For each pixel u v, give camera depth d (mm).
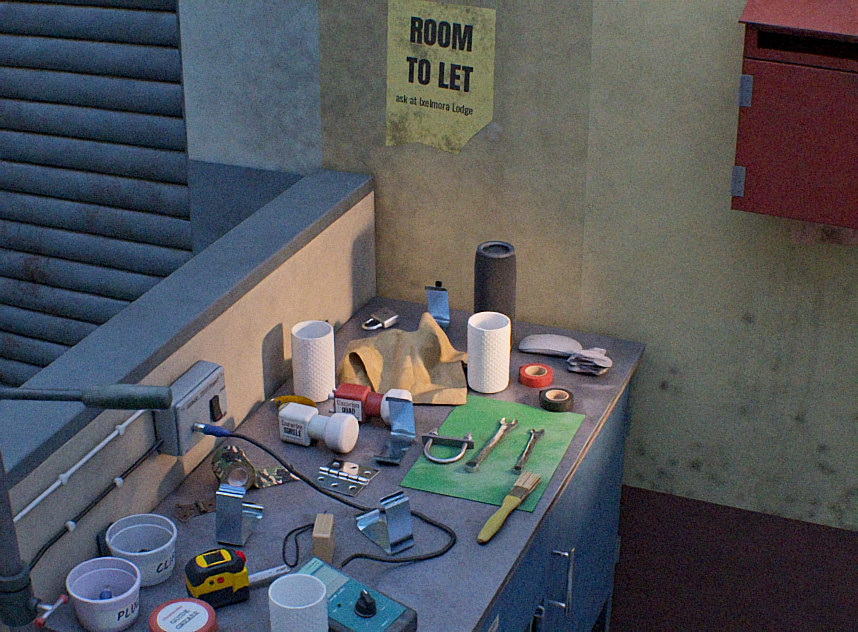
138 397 1518
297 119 2646
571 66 2386
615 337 2575
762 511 2605
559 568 2265
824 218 2194
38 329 3267
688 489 2650
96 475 1912
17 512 1749
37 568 1810
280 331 2376
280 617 1676
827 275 2359
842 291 2360
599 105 2396
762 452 2553
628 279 2515
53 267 3168
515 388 2389
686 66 2304
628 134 2397
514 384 2402
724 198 2377
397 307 2674
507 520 2037
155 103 2863
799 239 2351
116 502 1973
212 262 2276
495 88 2460
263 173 2723
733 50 2260
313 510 2064
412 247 2666
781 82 2129
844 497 2523
